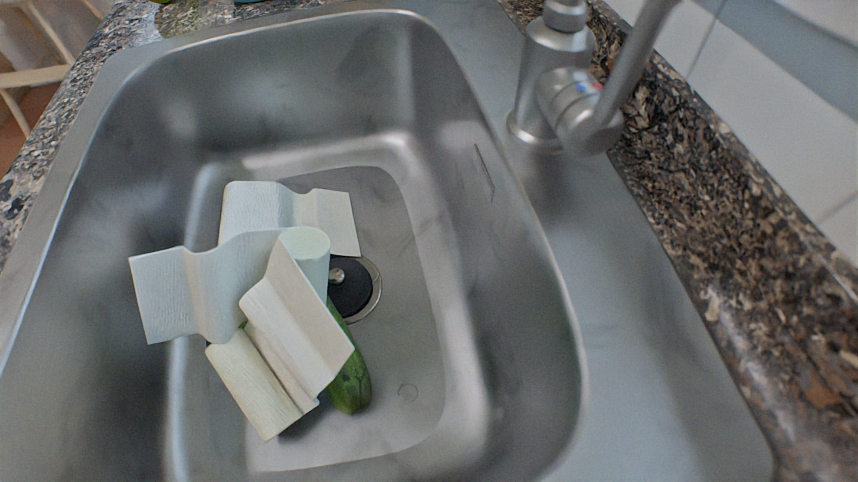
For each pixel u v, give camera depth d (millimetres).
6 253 285
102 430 293
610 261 260
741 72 249
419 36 467
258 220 484
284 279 321
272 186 520
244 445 373
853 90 189
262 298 334
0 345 236
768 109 235
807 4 171
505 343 365
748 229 249
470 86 371
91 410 288
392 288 469
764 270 240
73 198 322
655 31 175
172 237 482
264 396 352
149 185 454
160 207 471
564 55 254
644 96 334
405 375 412
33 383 245
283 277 321
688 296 242
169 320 345
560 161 312
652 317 236
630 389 212
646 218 279
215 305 334
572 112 244
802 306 216
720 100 273
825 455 188
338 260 483
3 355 232
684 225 279
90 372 299
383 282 474
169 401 383
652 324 233
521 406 324
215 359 358
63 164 337
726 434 193
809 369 213
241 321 378
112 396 317
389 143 588
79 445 265
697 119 278
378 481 349
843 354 197
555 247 268
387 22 473
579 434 201
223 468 359
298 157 583
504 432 347
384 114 574
